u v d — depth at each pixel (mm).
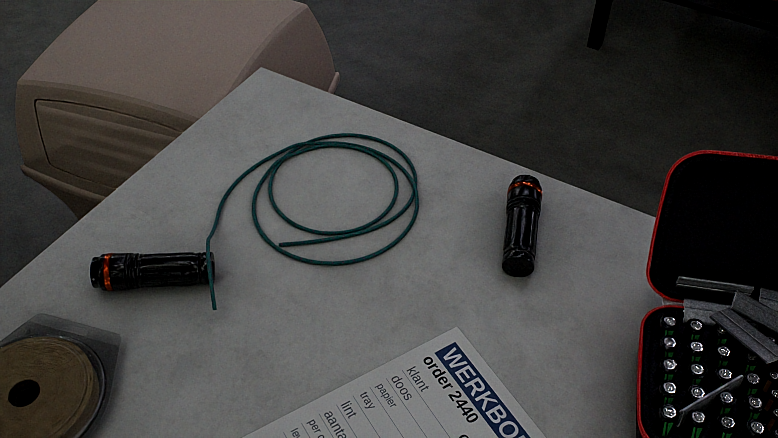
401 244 728
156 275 674
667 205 601
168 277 675
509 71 2324
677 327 597
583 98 2233
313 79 1279
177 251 723
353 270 707
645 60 2360
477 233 737
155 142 1080
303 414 606
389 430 596
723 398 549
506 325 664
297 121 852
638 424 556
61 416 586
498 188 779
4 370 614
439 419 603
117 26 1159
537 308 676
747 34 2456
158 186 783
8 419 584
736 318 592
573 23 2501
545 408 609
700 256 629
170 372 633
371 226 744
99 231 741
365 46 2417
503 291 689
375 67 2340
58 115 1113
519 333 658
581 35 2454
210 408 611
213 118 857
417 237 734
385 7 2571
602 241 729
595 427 598
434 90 2261
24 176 2021
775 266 616
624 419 602
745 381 558
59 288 694
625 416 604
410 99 2233
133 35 1140
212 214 756
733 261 624
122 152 1111
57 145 1147
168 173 796
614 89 2261
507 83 2283
